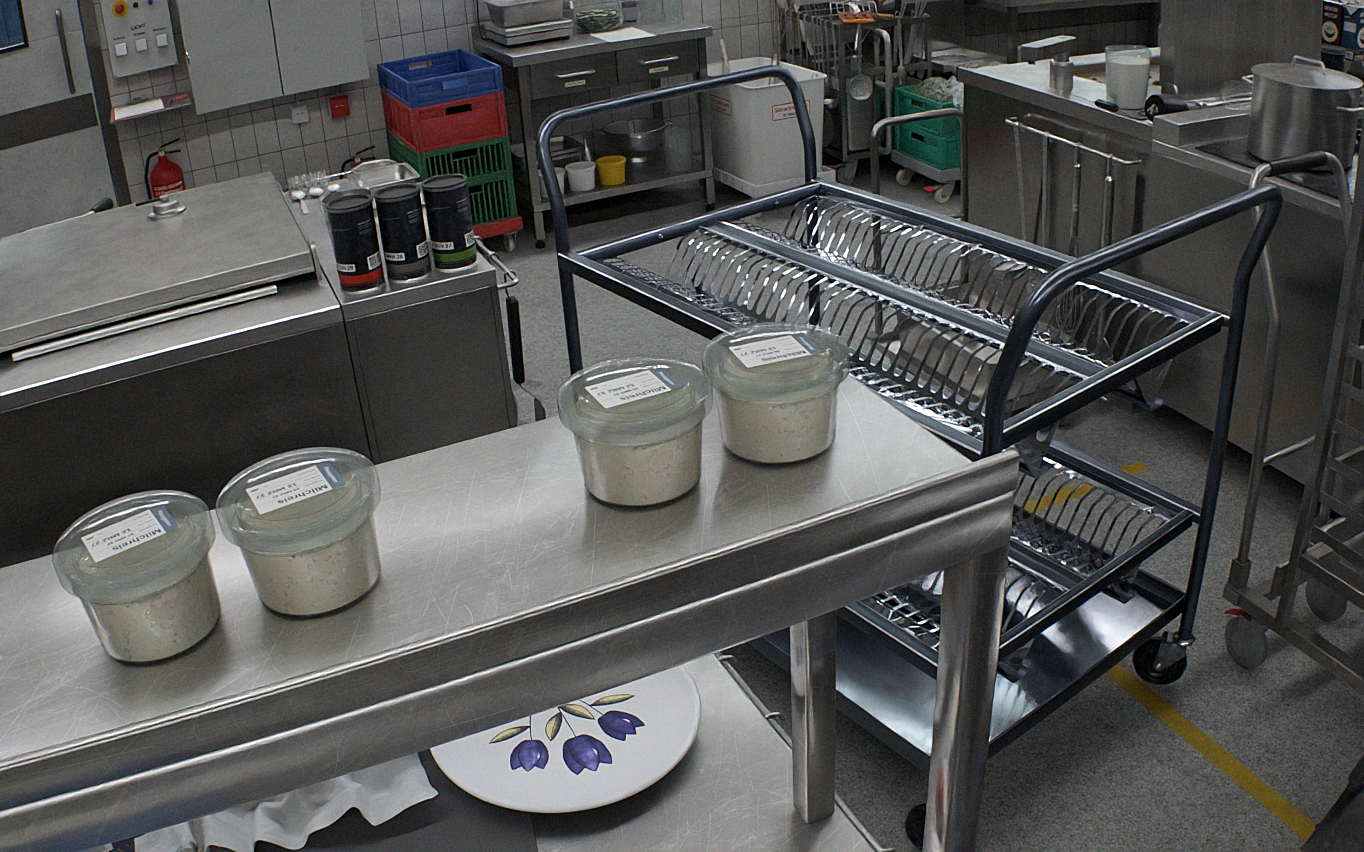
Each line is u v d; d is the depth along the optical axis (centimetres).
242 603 64.1
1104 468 245.3
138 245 257.9
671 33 504.3
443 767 112.2
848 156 564.2
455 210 237.0
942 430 176.8
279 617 62.8
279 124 507.7
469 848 106.1
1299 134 273.6
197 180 501.0
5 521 215.5
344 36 484.2
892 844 216.1
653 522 69.3
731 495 71.3
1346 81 270.9
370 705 56.3
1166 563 287.5
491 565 66.3
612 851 105.5
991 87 373.0
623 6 534.3
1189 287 309.0
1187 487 317.7
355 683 55.1
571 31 505.0
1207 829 209.6
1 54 440.0
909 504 66.1
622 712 121.0
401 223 233.2
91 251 258.1
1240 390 300.5
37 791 49.7
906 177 569.1
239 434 231.7
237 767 54.1
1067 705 245.7
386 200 230.8
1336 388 206.1
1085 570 227.6
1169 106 310.2
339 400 238.6
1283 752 224.7
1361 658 246.9
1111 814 216.6
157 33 457.7
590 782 112.0
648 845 105.9
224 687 57.5
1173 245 310.6
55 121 462.1
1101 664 223.4
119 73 457.0
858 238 508.1
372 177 296.1
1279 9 340.5
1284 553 286.0
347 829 108.5
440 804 111.4
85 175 477.5
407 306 237.2
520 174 538.7
